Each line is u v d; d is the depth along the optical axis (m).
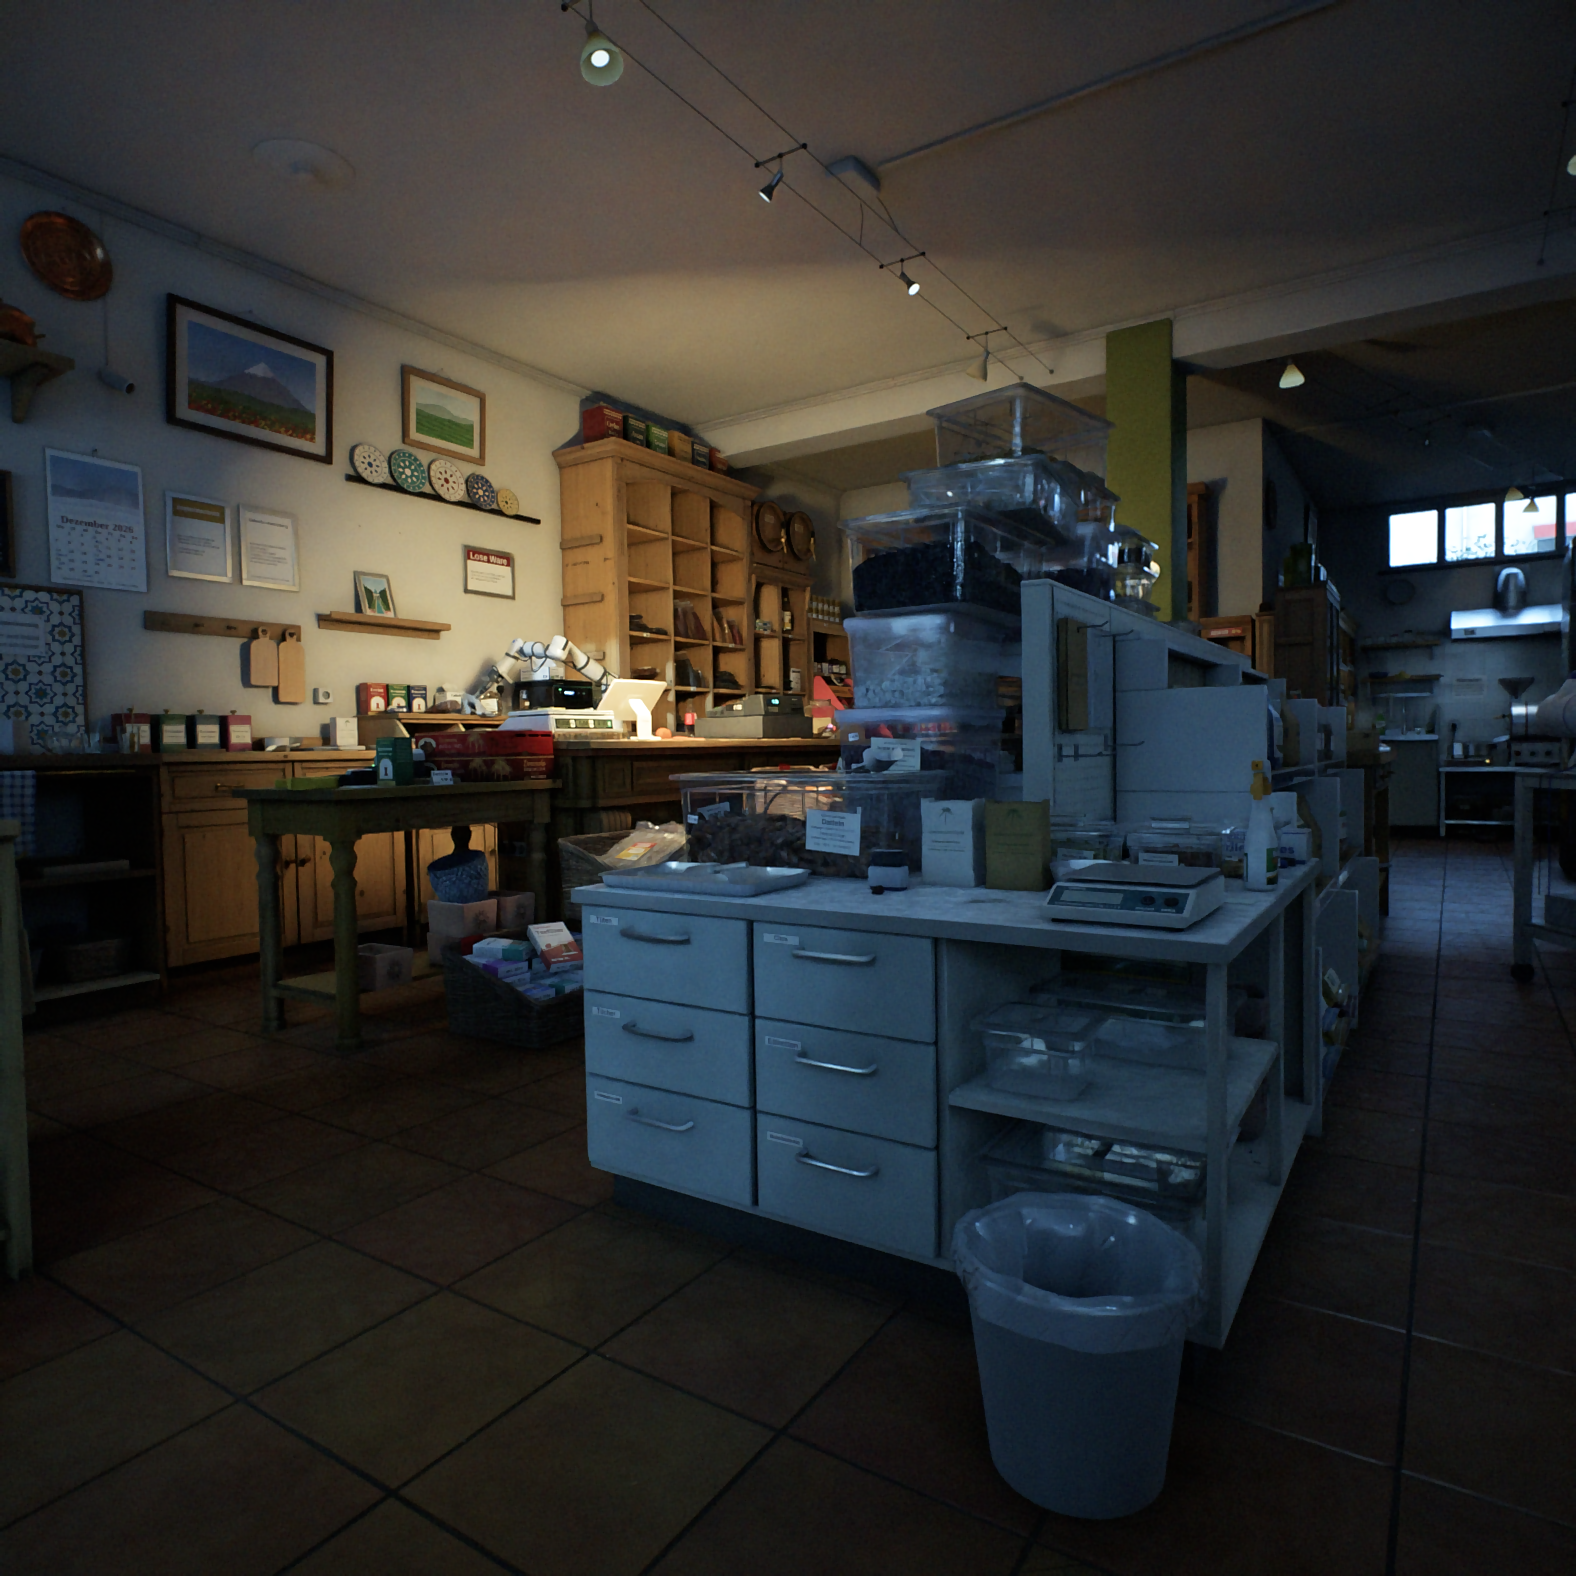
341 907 2.997
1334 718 3.912
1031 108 3.440
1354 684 9.526
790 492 7.979
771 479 7.757
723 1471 1.227
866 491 8.468
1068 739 2.158
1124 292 4.881
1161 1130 1.361
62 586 3.814
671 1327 1.536
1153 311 5.102
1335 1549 1.093
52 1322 1.579
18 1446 1.294
